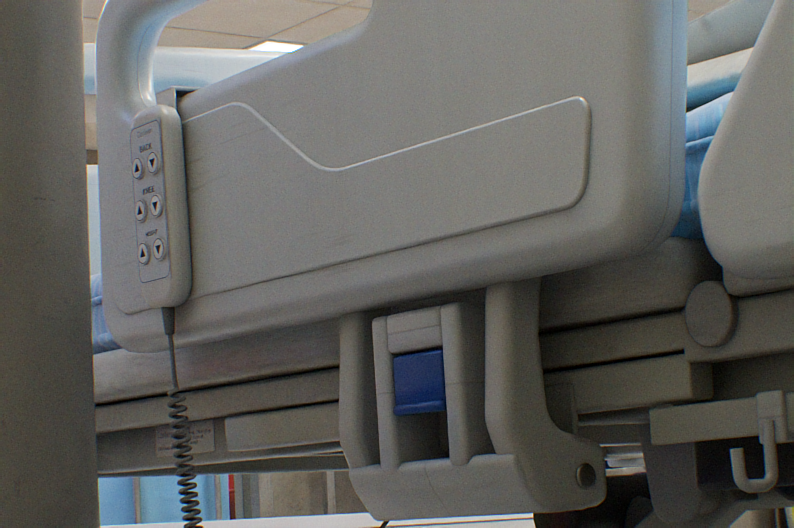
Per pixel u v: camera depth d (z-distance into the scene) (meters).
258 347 1.581
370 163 1.340
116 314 1.638
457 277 1.268
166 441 1.829
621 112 1.139
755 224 1.049
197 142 1.533
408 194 1.303
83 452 1.070
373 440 1.383
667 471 1.436
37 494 1.039
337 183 1.372
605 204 1.148
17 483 1.034
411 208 1.300
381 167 1.329
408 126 1.310
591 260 1.176
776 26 1.041
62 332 1.066
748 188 1.054
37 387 1.048
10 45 1.068
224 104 1.506
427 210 1.285
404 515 1.365
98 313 1.829
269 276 1.440
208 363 1.645
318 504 5.077
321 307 1.396
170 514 4.658
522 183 1.207
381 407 1.352
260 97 1.464
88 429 1.079
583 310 1.264
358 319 1.392
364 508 5.164
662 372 1.236
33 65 1.074
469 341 1.292
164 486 4.665
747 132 1.056
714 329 1.185
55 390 1.056
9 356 1.042
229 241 1.488
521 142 1.209
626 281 1.230
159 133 1.536
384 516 1.384
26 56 1.072
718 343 1.183
